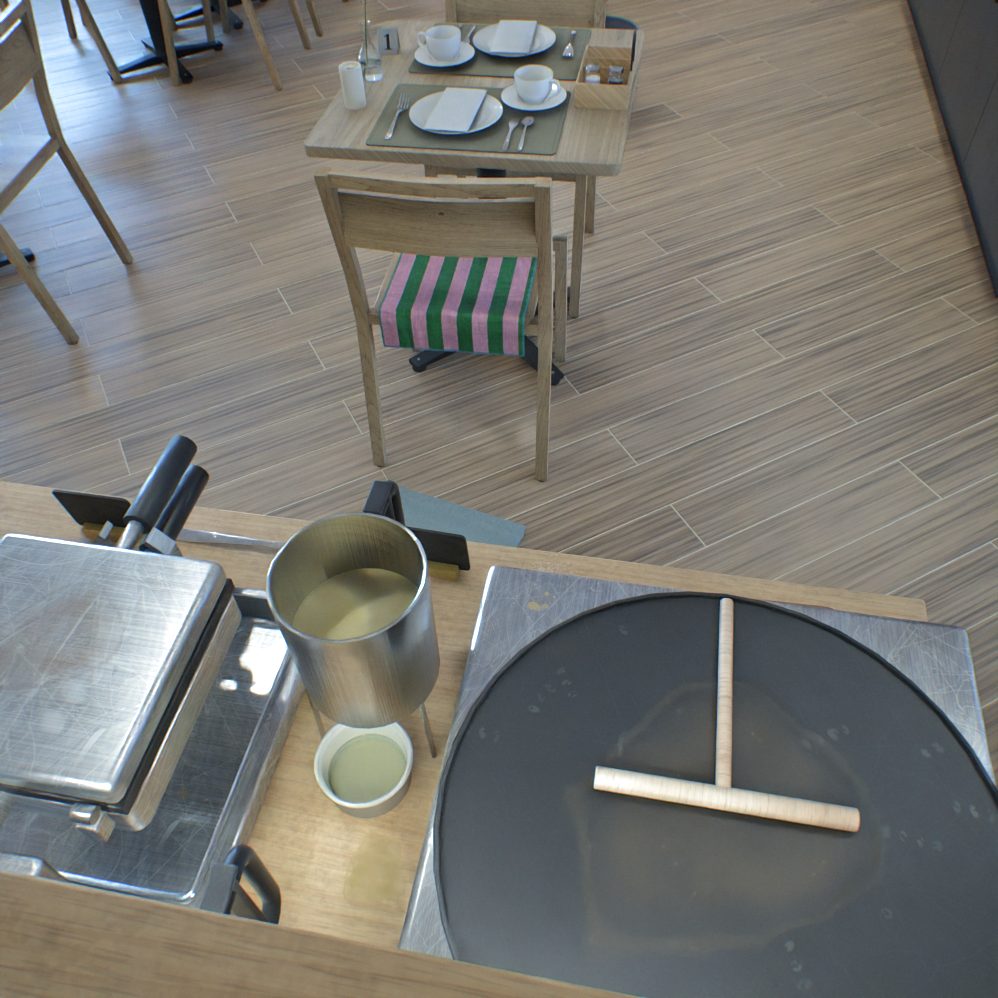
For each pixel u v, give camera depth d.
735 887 0.583
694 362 2.548
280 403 2.490
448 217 1.728
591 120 1.961
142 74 3.968
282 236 3.056
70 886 0.292
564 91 2.010
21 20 2.387
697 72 3.796
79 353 2.668
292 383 2.545
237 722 0.808
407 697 0.722
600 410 2.428
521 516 2.187
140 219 3.159
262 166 3.383
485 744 0.655
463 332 2.002
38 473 2.340
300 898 0.746
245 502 2.248
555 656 0.703
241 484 2.289
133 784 0.621
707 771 0.636
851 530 2.124
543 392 2.085
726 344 2.596
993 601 1.978
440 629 0.918
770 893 0.580
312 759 0.828
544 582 0.795
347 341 2.663
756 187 3.165
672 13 4.227
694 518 2.165
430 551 0.940
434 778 0.812
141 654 0.659
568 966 0.555
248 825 0.759
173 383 2.562
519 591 0.789
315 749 0.835
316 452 2.357
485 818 0.619
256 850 0.774
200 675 0.702
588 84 1.958
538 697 0.679
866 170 3.218
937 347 2.556
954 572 2.033
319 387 2.530
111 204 3.234
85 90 3.878
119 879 0.718
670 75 3.786
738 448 2.316
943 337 2.585
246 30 4.261
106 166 3.423
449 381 2.528
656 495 2.218
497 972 0.271
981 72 2.926
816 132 3.416
